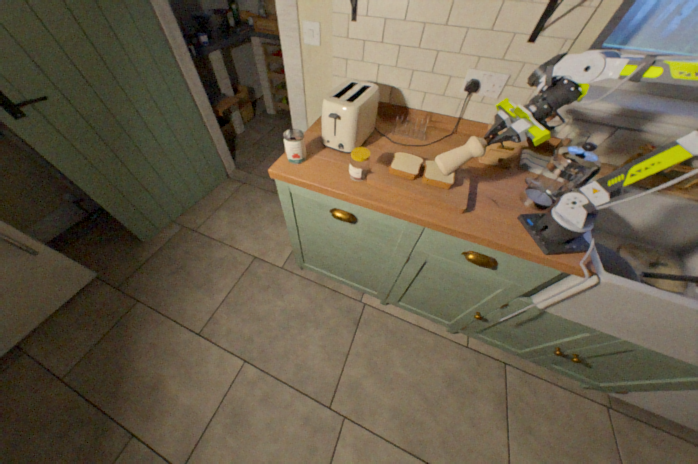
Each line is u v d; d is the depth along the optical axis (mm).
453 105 995
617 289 623
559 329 893
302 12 979
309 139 998
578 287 680
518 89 870
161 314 1389
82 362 1224
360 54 996
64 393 1141
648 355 787
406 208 752
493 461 1020
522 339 1055
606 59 473
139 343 1286
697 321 596
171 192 1735
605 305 681
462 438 1065
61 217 1720
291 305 1434
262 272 1571
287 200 985
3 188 1440
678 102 820
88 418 1084
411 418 1106
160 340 1297
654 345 721
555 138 930
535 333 978
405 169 801
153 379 1183
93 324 1343
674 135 790
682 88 821
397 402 1143
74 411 1099
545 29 741
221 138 2001
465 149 672
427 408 1131
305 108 1294
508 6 734
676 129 777
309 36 1022
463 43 844
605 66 477
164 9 1327
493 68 856
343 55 1025
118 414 1095
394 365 1243
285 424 1084
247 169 2261
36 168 1541
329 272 1383
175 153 1642
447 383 1197
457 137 1031
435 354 1280
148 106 1392
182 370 1210
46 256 1225
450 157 684
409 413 1118
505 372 1235
